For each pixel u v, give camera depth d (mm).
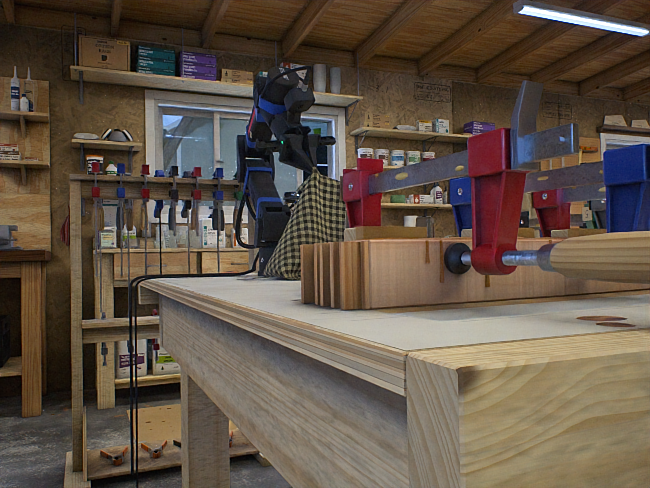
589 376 227
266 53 4313
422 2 3676
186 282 955
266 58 4291
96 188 2143
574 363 224
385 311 403
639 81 5647
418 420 227
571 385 223
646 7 4144
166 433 2734
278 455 525
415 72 4836
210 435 1225
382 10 3976
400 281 428
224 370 722
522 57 4563
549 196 711
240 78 4069
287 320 371
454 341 262
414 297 433
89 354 3758
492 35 4455
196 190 2291
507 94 5198
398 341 265
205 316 830
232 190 2464
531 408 215
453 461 206
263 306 465
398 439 325
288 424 499
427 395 221
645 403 239
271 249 1176
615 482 231
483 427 206
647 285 572
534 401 215
